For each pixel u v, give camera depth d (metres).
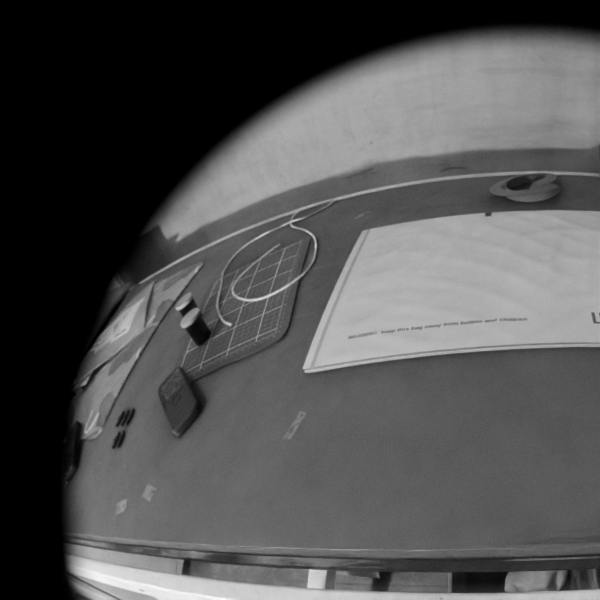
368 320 0.421
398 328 0.414
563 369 0.397
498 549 0.321
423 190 0.606
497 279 0.447
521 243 0.485
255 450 0.364
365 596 0.314
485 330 0.407
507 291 0.437
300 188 0.838
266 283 0.496
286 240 0.563
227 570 1.116
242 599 0.308
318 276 0.491
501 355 0.405
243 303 0.478
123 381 0.435
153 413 0.399
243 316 0.463
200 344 0.442
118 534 0.321
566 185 0.600
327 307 0.441
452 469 0.351
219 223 0.844
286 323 0.444
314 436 0.368
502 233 0.498
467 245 0.485
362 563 0.375
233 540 0.322
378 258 0.481
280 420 0.379
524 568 0.374
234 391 0.402
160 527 0.326
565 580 1.070
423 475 0.349
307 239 0.548
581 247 0.481
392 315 0.424
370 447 0.361
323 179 0.833
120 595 0.712
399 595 0.315
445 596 0.315
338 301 0.444
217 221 0.834
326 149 0.741
